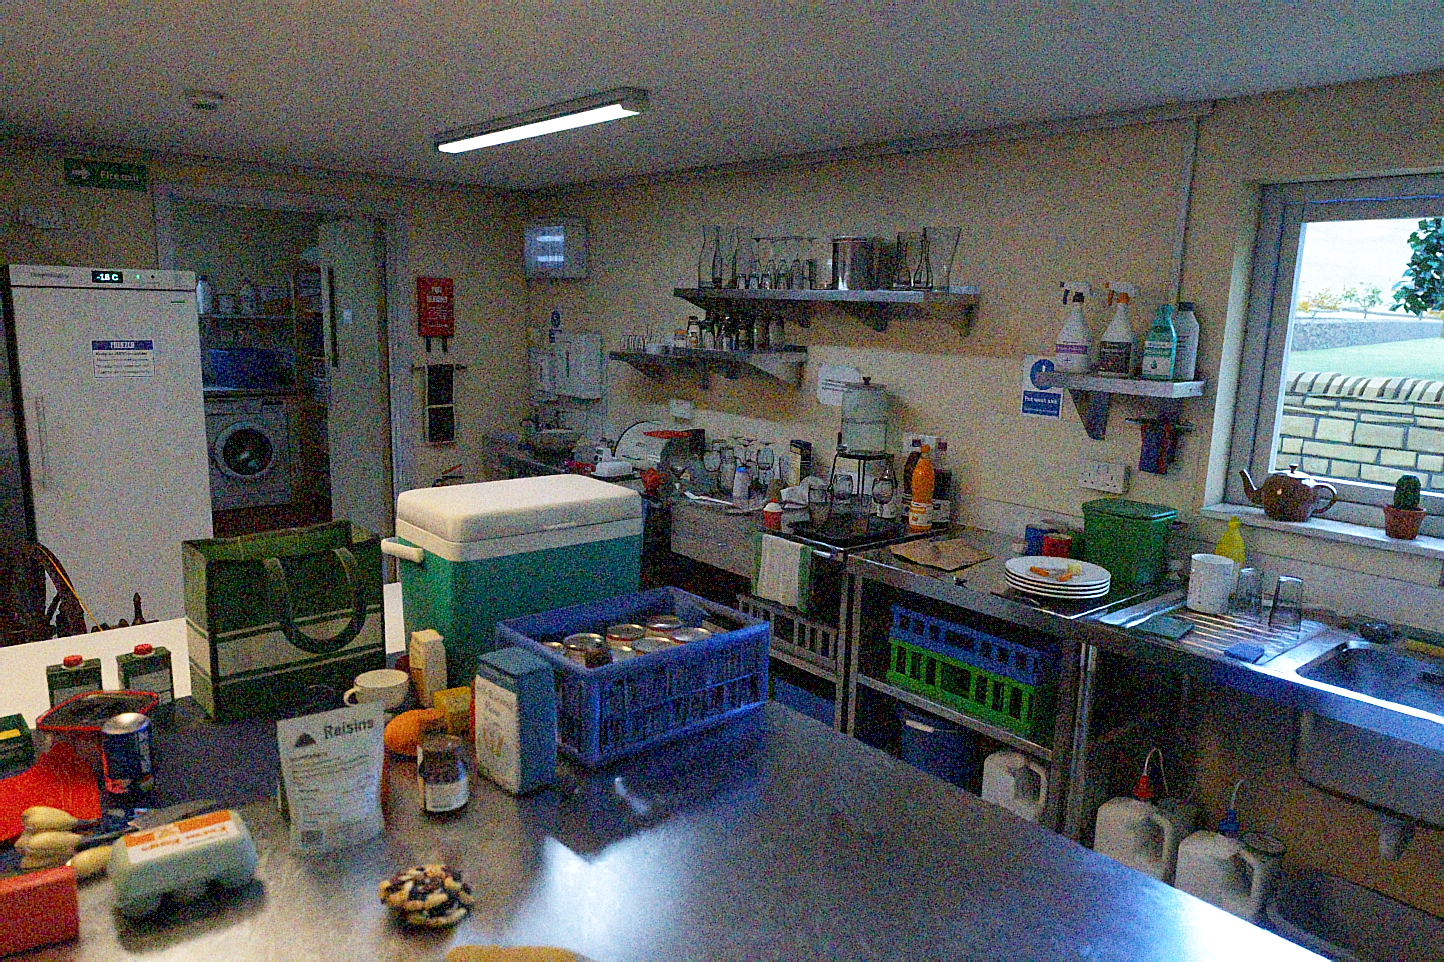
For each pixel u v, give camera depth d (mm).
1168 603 2629
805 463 3837
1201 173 2716
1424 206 2464
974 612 3161
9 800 1416
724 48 2277
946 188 3359
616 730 1685
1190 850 2315
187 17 2146
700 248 4384
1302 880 2339
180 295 3862
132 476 3854
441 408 5271
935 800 1504
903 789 1535
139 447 3854
